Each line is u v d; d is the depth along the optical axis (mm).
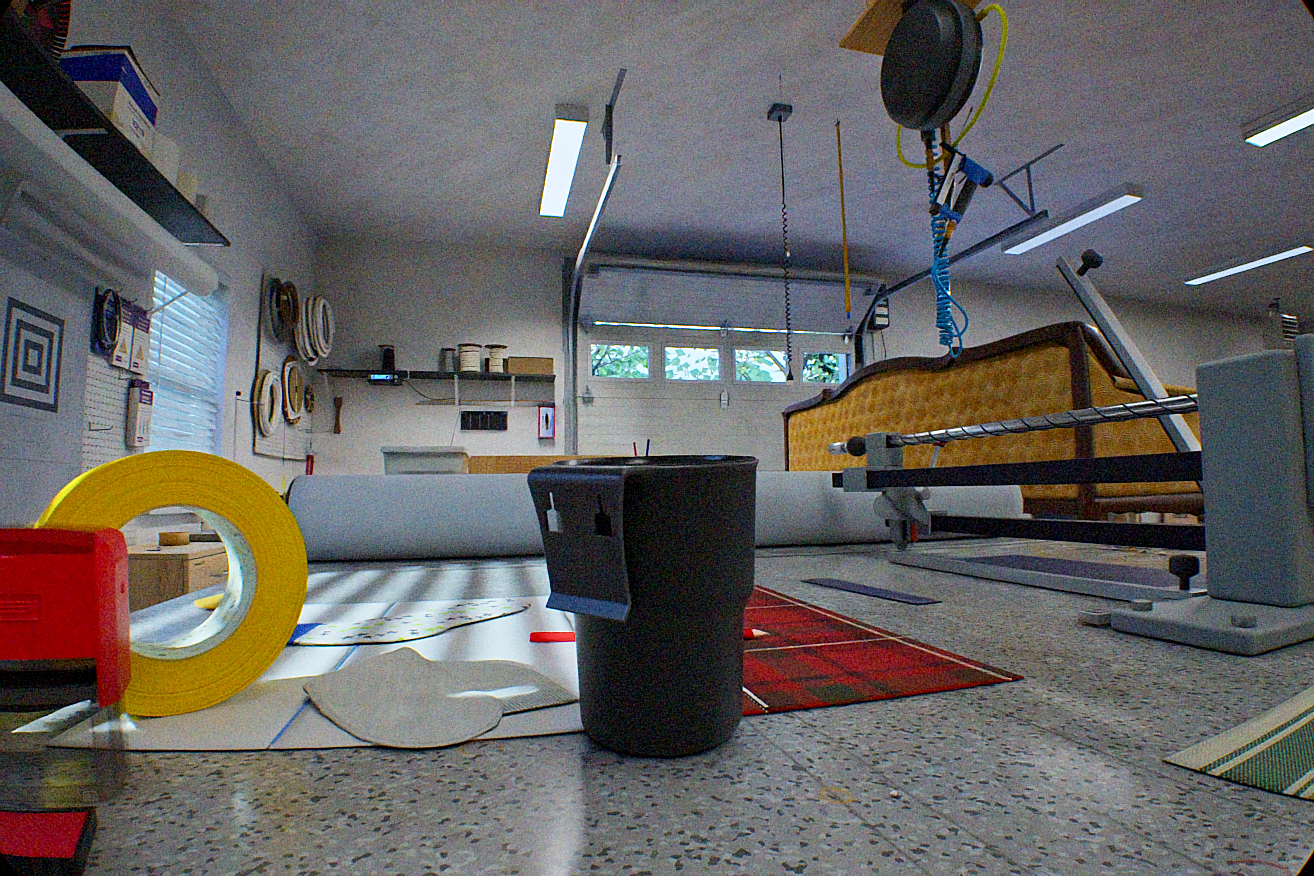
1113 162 3876
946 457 2515
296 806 221
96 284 2041
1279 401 424
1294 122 3008
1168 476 528
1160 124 3388
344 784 242
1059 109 3327
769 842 202
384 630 500
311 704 333
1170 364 7001
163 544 2333
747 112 3462
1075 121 3435
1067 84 3093
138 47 2186
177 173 2241
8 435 1591
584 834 210
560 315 5411
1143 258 5606
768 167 4086
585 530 260
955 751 268
